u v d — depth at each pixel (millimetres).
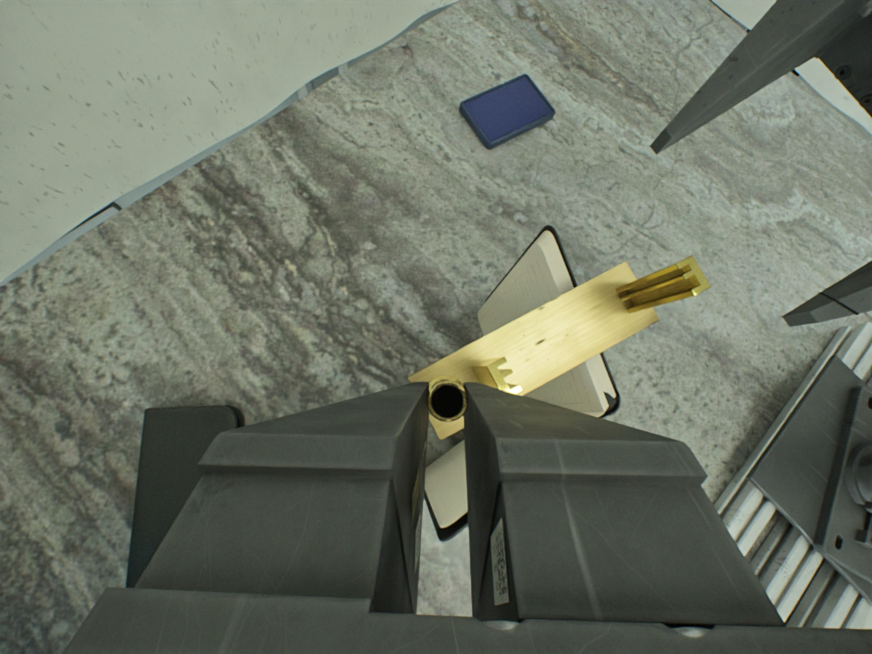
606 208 449
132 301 364
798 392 415
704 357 419
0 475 319
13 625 296
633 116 487
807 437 371
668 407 401
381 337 383
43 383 339
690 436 396
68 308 356
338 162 423
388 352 381
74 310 356
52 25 253
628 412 394
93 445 332
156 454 313
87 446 331
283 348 370
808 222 480
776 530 377
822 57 151
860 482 346
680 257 445
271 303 379
